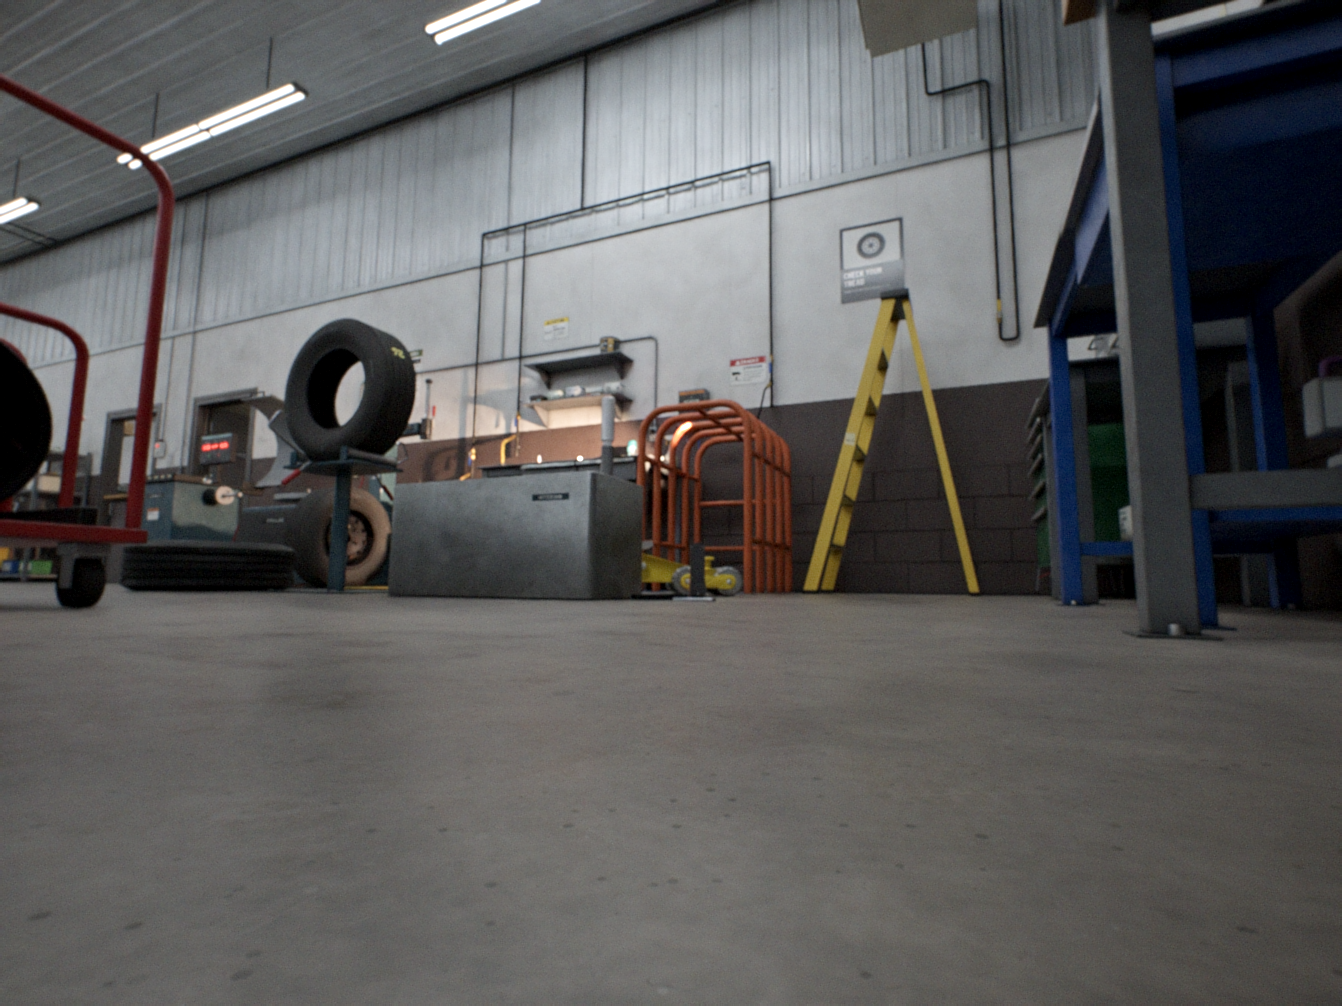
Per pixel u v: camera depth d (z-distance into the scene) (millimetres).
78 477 8201
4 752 218
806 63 4862
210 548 3012
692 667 453
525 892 123
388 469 3177
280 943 105
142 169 7371
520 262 5758
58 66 5897
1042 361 4033
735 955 103
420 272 6200
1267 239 1267
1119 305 828
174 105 6367
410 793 179
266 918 113
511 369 5667
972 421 4154
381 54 5714
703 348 4959
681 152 5226
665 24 5315
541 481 2212
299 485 6574
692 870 133
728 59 5148
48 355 8825
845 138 4695
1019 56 4283
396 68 5889
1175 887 127
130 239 8298
